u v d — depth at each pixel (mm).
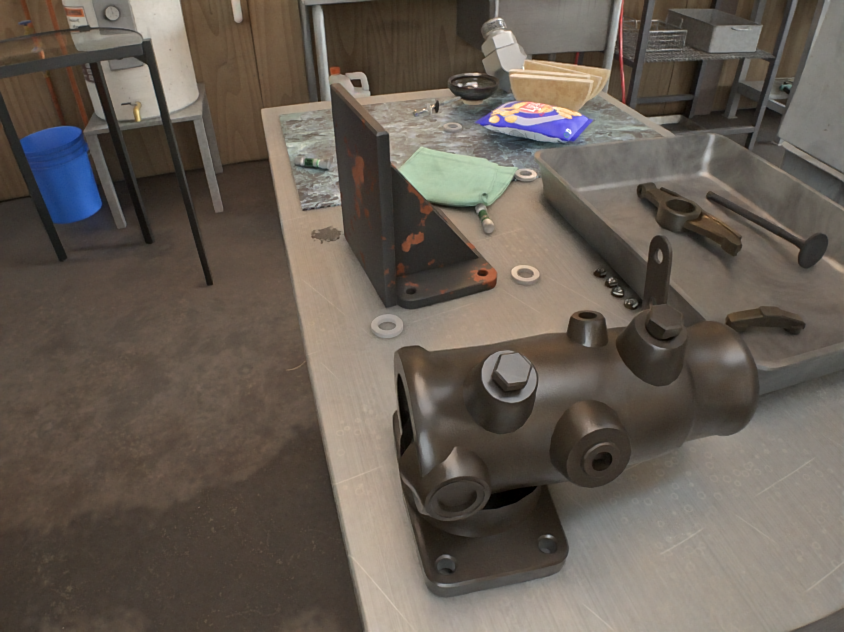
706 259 632
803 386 481
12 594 1197
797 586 342
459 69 3013
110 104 1996
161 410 1650
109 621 1165
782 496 395
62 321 1974
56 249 2231
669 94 3468
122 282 2158
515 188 773
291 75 2789
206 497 1422
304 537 1339
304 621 1182
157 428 1596
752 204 730
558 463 316
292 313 2003
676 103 3523
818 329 536
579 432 306
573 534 378
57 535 1322
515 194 759
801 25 3412
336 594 1230
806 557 357
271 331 1928
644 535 376
